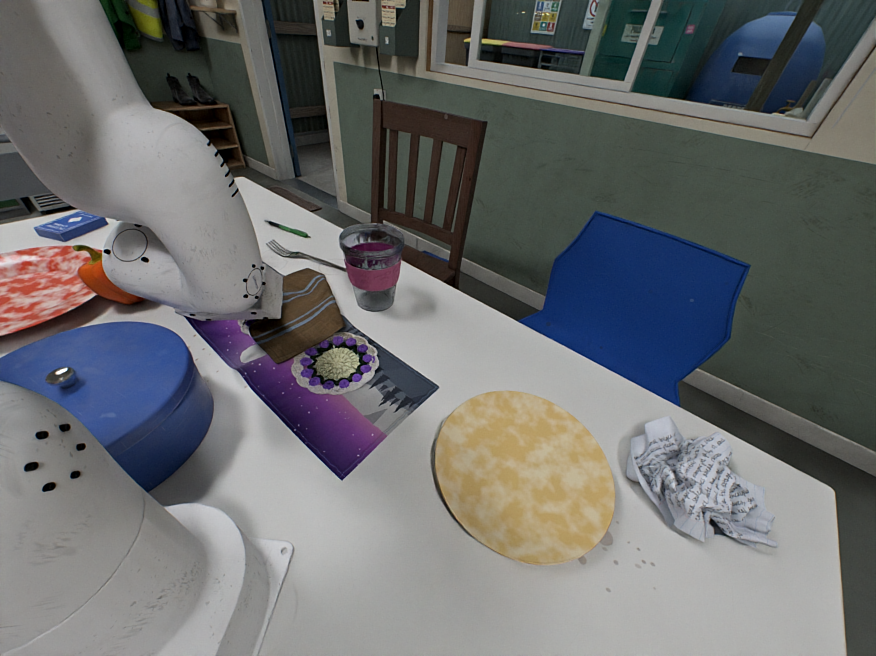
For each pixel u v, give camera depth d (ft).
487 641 0.934
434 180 3.805
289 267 2.239
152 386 1.126
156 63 8.741
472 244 6.458
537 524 1.145
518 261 5.981
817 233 3.509
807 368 4.081
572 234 5.146
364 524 1.129
